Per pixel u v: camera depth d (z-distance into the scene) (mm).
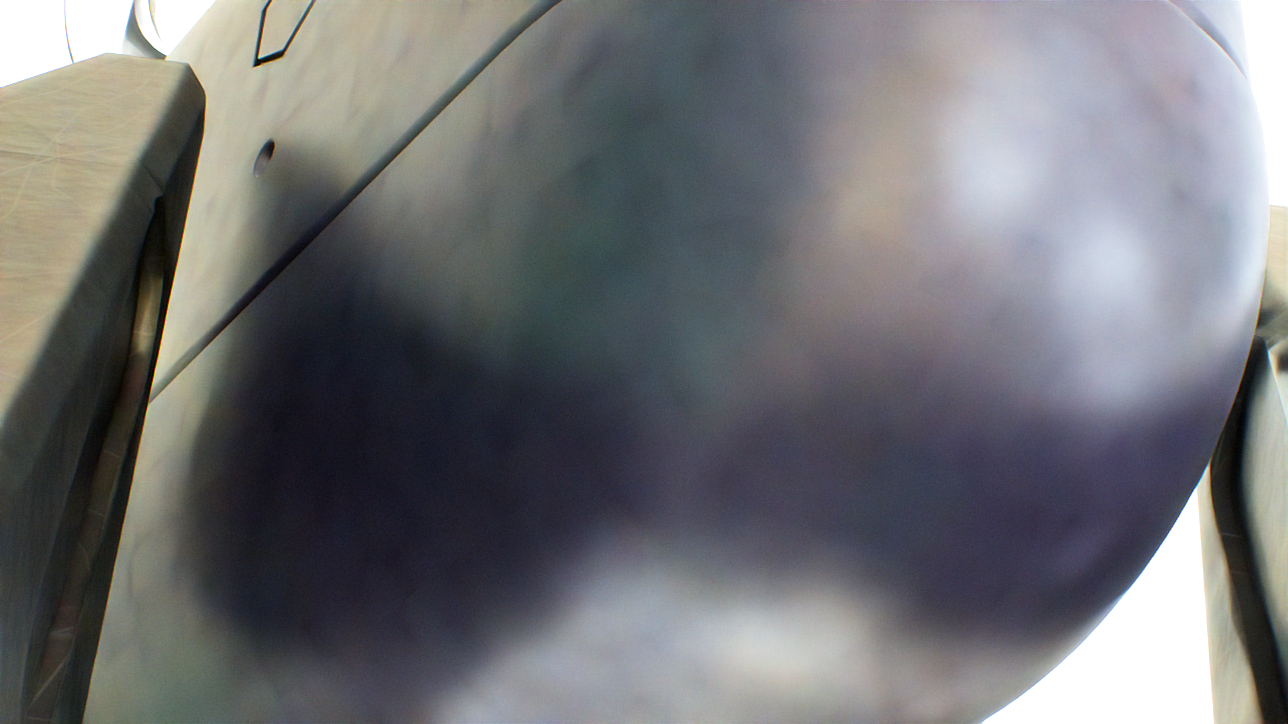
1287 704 91
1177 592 1278
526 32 86
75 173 92
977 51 79
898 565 80
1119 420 80
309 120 101
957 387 78
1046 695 1286
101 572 92
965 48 78
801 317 77
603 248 79
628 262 79
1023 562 81
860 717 84
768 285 77
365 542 86
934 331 77
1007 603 82
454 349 83
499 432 81
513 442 81
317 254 94
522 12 87
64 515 87
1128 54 81
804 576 80
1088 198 79
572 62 83
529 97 84
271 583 90
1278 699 92
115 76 103
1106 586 84
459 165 86
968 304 78
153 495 98
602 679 84
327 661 88
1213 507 100
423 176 88
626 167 79
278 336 94
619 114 80
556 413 80
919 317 77
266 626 90
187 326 103
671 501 79
